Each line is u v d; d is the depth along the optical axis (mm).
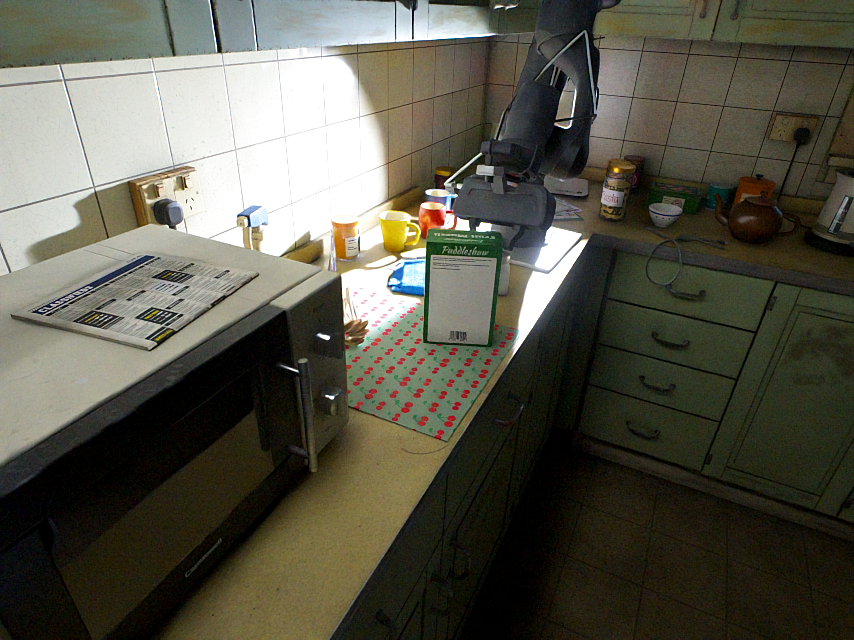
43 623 437
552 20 1038
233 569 633
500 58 2117
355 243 1377
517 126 990
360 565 643
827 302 1461
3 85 697
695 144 1955
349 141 1420
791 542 1778
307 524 691
